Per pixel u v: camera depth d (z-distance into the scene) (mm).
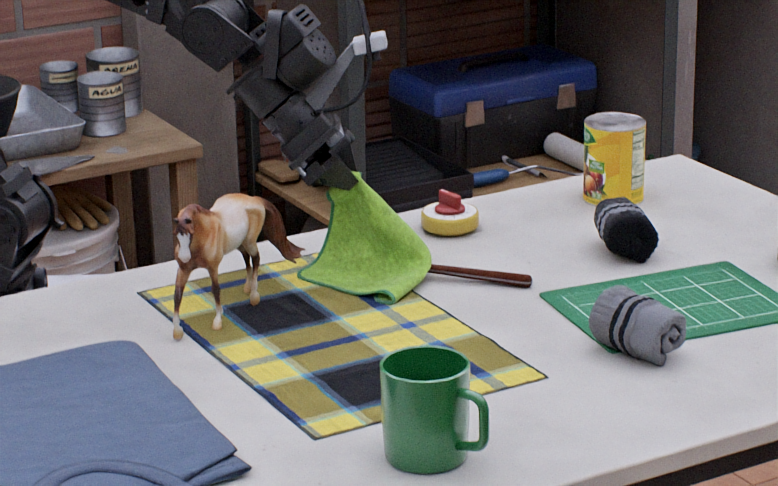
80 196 3608
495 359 1992
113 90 3509
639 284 2170
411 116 4015
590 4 4191
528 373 1959
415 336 2052
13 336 2077
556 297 2140
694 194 2455
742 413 1866
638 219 2215
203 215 2019
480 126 3982
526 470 1765
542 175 3936
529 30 4308
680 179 2510
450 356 1790
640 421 1854
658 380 1940
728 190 2466
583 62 4083
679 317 1961
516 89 3997
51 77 3641
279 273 2228
